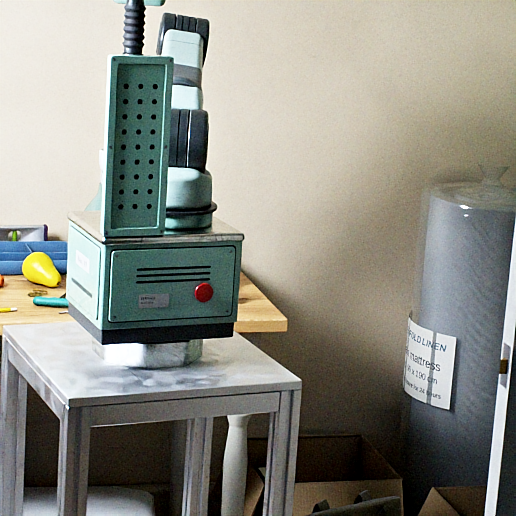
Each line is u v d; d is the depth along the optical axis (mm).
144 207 2565
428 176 3892
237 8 3661
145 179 2554
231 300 2669
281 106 3747
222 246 2641
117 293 2579
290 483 2687
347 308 3920
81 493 2527
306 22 3713
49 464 3810
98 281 2579
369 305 3934
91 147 3649
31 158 3618
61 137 3624
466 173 3917
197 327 2663
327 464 3921
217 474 3935
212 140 3722
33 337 2787
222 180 3752
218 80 3691
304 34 3719
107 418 2516
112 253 2559
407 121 3842
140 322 2612
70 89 3603
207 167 3735
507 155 3935
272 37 3700
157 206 2574
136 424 3845
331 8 3721
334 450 3917
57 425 3791
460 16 3813
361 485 3619
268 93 3731
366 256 3899
